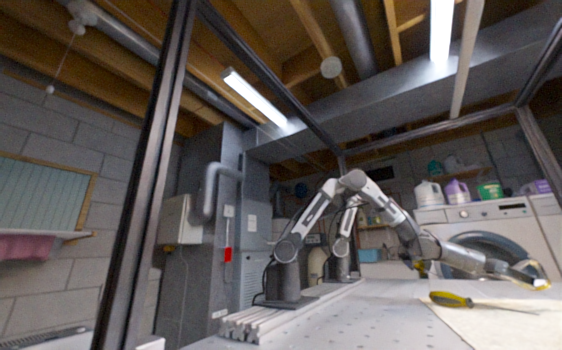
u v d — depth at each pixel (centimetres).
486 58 117.8
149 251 32.3
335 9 118.3
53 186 143.4
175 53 44.5
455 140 241.7
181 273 169.6
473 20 65.3
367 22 142.8
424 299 62.9
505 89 139.7
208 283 150.6
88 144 164.7
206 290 149.8
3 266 120.4
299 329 43.6
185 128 221.0
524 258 132.8
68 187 149.6
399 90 139.8
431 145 253.9
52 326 131.0
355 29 127.0
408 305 58.6
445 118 239.1
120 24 122.7
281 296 52.0
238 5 130.1
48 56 141.7
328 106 167.6
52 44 144.8
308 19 114.7
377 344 35.3
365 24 128.5
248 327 38.7
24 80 142.8
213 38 149.2
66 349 110.1
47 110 149.2
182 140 236.7
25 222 130.0
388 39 153.8
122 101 174.8
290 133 181.6
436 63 131.7
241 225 182.3
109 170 172.7
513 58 116.6
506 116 212.7
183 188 202.4
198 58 148.5
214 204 170.9
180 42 47.2
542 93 202.7
